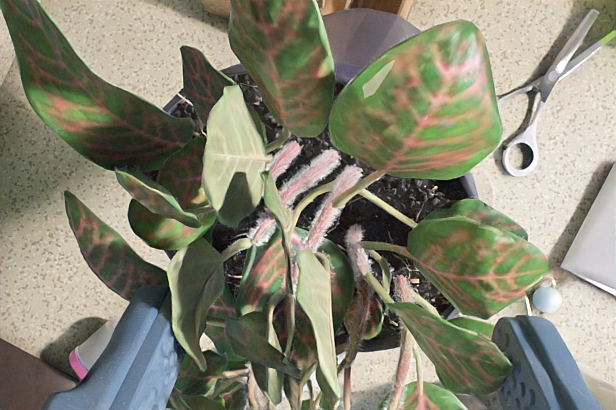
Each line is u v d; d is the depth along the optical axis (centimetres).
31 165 44.6
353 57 16.7
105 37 44.9
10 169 44.6
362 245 15.6
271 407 17.6
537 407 9.8
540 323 11.5
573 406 9.4
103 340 40.7
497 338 12.0
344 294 15.4
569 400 9.5
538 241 44.3
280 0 9.4
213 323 16.3
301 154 16.1
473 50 9.5
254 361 10.7
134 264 12.8
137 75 44.8
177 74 44.8
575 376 10.2
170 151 13.6
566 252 44.3
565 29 44.7
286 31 9.6
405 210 16.3
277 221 9.8
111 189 44.6
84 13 44.9
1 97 44.8
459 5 44.8
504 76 44.6
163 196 10.5
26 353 43.5
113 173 44.6
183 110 16.5
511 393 11.1
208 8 43.8
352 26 19.8
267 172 10.7
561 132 44.5
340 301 15.3
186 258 11.5
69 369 44.2
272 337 13.0
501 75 44.6
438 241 13.2
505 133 44.5
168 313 11.1
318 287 10.6
